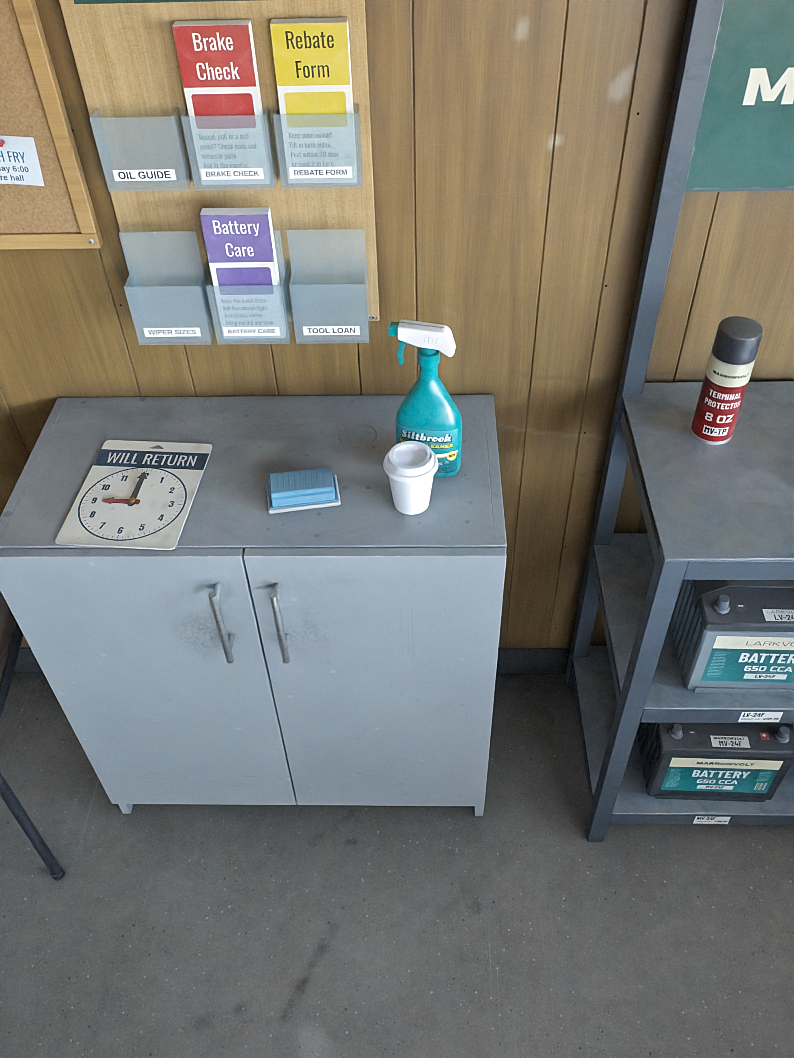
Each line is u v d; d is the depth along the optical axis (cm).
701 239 139.5
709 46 115.7
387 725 166.8
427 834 192.9
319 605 142.3
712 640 146.3
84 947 178.2
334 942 177.5
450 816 195.7
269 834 193.8
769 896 181.7
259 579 138.1
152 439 154.5
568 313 149.3
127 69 122.5
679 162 126.4
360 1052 163.7
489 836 192.2
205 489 145.0
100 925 181.1
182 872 188.4
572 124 127.5
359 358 157.6
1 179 133.5
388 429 154.8
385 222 138.6
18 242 140.5
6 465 176.4
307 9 116.8
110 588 140.4
